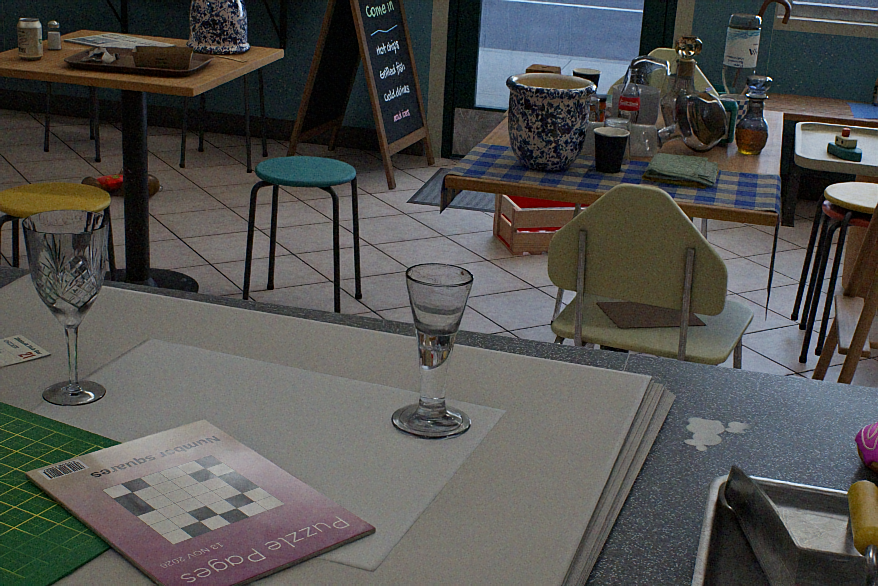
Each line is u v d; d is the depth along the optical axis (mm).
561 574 1109
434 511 1198
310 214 5163
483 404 1420
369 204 5336
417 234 4994
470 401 1425
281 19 6077
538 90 2878
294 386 1437
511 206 4853
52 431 1299
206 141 6173
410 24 5948
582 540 1167
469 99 5994
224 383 1434
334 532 1142
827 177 5719
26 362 1459
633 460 1334
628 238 2688
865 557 960
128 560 1094
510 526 1180
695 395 1515
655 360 1607
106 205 3604
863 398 1533
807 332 3966
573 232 2730
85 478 1199
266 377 1455
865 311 3190
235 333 1571
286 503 1183
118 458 1239
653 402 1460
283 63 6150
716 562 1164
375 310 4218
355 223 4207
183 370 1461
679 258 2665
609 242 2709
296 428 1341
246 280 4035
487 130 6018
